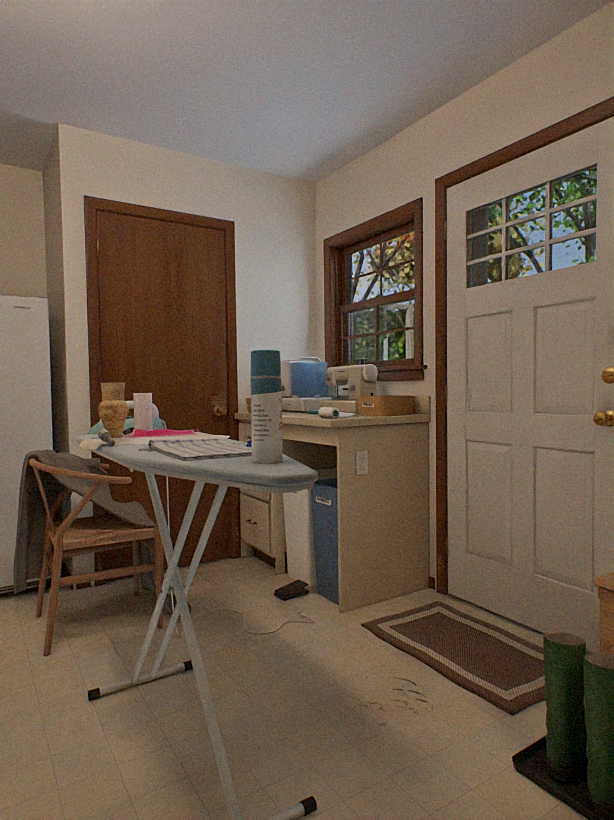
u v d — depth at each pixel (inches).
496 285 94.51
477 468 99.41
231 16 78.31
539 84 86.46
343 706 69.75
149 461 47.25
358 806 53.18
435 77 94.26
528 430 90.02
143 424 78.82
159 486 121.42
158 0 75.01
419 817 51.76
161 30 81.16
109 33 81.74
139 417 76.43
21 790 56.10
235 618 96.93
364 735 63.91
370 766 58.71
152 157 118.75
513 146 90.08
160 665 80.80
